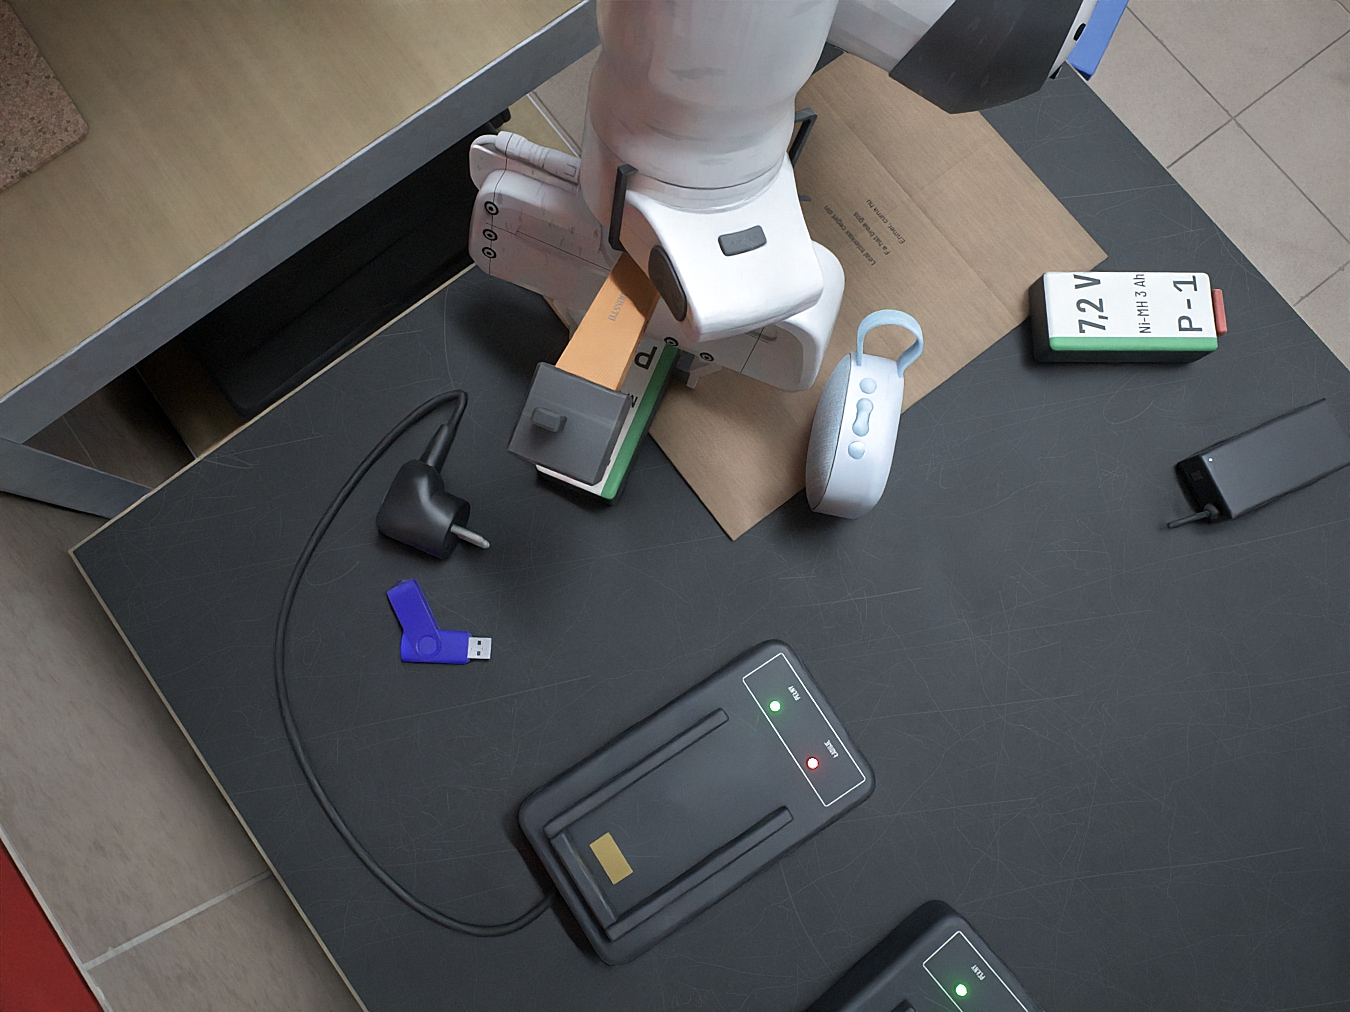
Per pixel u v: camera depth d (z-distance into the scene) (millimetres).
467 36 538
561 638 559
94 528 657
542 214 465
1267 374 580
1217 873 531
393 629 561
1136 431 575
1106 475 571
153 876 463
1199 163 1570
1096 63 810
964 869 533
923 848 536
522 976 527
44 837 414
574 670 555
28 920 375
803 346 472
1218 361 582
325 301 840
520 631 560
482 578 565
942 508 569
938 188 599
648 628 559
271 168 526
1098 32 815
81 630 554
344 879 537
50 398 530
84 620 564
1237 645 552
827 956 527
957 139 605
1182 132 1580
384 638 560
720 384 579
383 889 536
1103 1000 520
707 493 568
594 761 508
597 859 499
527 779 545
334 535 571
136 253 518
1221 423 575
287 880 537
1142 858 533
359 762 548
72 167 528
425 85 533
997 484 571
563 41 559
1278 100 1588
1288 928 525
